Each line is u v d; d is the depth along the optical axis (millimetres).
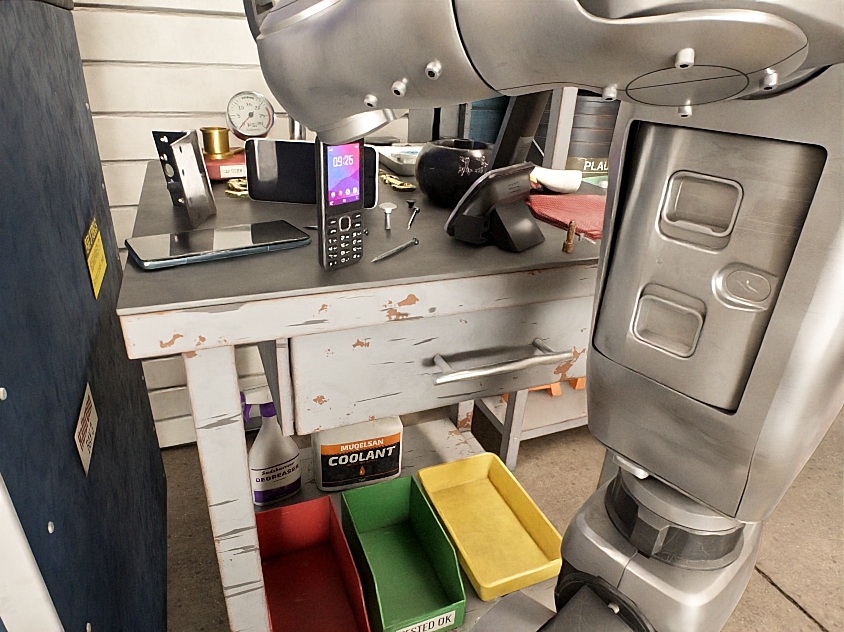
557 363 658
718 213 235
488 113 1531
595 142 1258
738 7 141
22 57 490
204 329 428
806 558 1300
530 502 1053
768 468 250
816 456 1659
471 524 1067
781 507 1454
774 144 203
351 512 999
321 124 282
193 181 574
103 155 1166
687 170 231
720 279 234
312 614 878
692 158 228
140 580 713
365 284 465
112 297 810
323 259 472
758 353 226
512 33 180
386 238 576
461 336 582
